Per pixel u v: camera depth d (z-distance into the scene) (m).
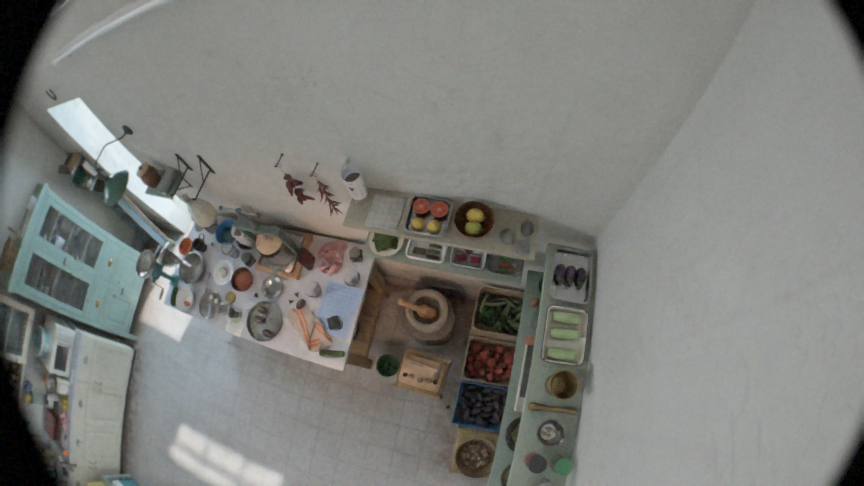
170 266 1.936
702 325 0.589
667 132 0.821
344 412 2.497
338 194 1.607
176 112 1.157
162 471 2.157
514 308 2.350
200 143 1.376
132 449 2.201
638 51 0.632
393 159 1.258
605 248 1.329
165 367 2.595
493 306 2.434
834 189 0.262
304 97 1.012
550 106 0.868
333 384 2.585
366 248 1.736
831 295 0.255
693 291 0.652
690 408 0.546
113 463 1.927
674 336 0.692
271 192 1.737
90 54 0.762
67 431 1.441
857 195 0.213
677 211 0.782
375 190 1.480
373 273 2.283
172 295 1.948
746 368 0.416
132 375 2.535
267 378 2.596
